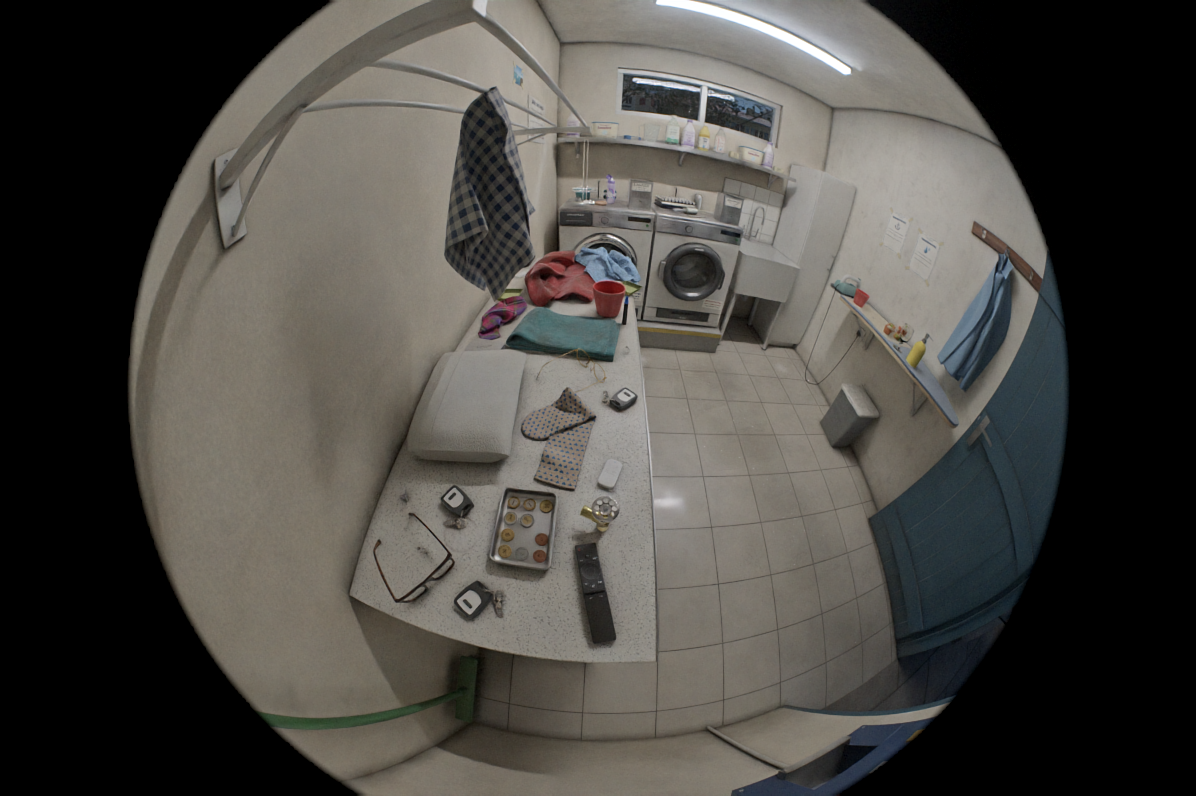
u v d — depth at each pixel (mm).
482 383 588
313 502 278
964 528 425
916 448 986
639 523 471
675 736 526
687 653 843
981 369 498
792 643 786
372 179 324
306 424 283
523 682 731
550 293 972
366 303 408
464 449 498
